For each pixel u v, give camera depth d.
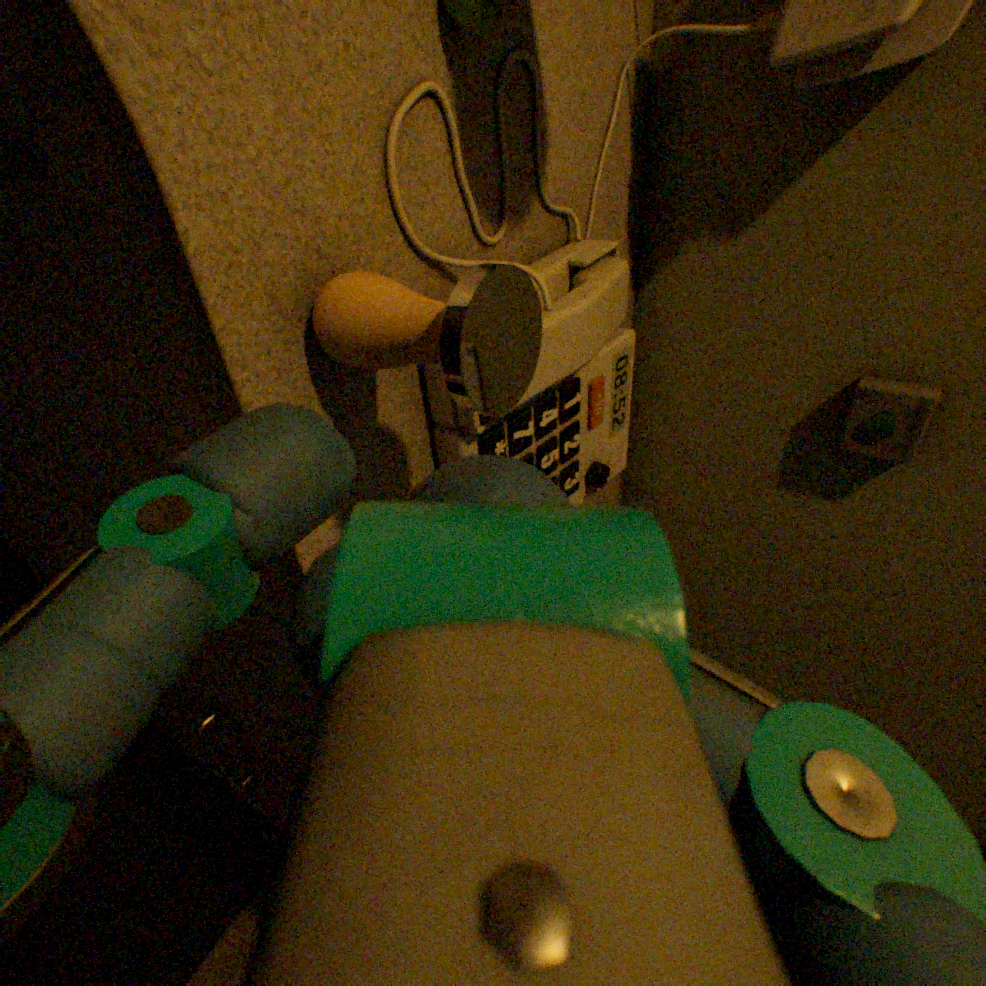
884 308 0.489
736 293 0.548
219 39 0.214
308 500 0.073
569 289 0.425
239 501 0.067
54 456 0.511
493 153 0.354
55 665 0.051
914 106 0.428
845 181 0.461
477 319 0.214
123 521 0.063
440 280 0.345
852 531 0.606
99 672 0.052
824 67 0.409
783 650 0.738
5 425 0.541
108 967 1.417
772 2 0.440
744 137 0.481
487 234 0.370
